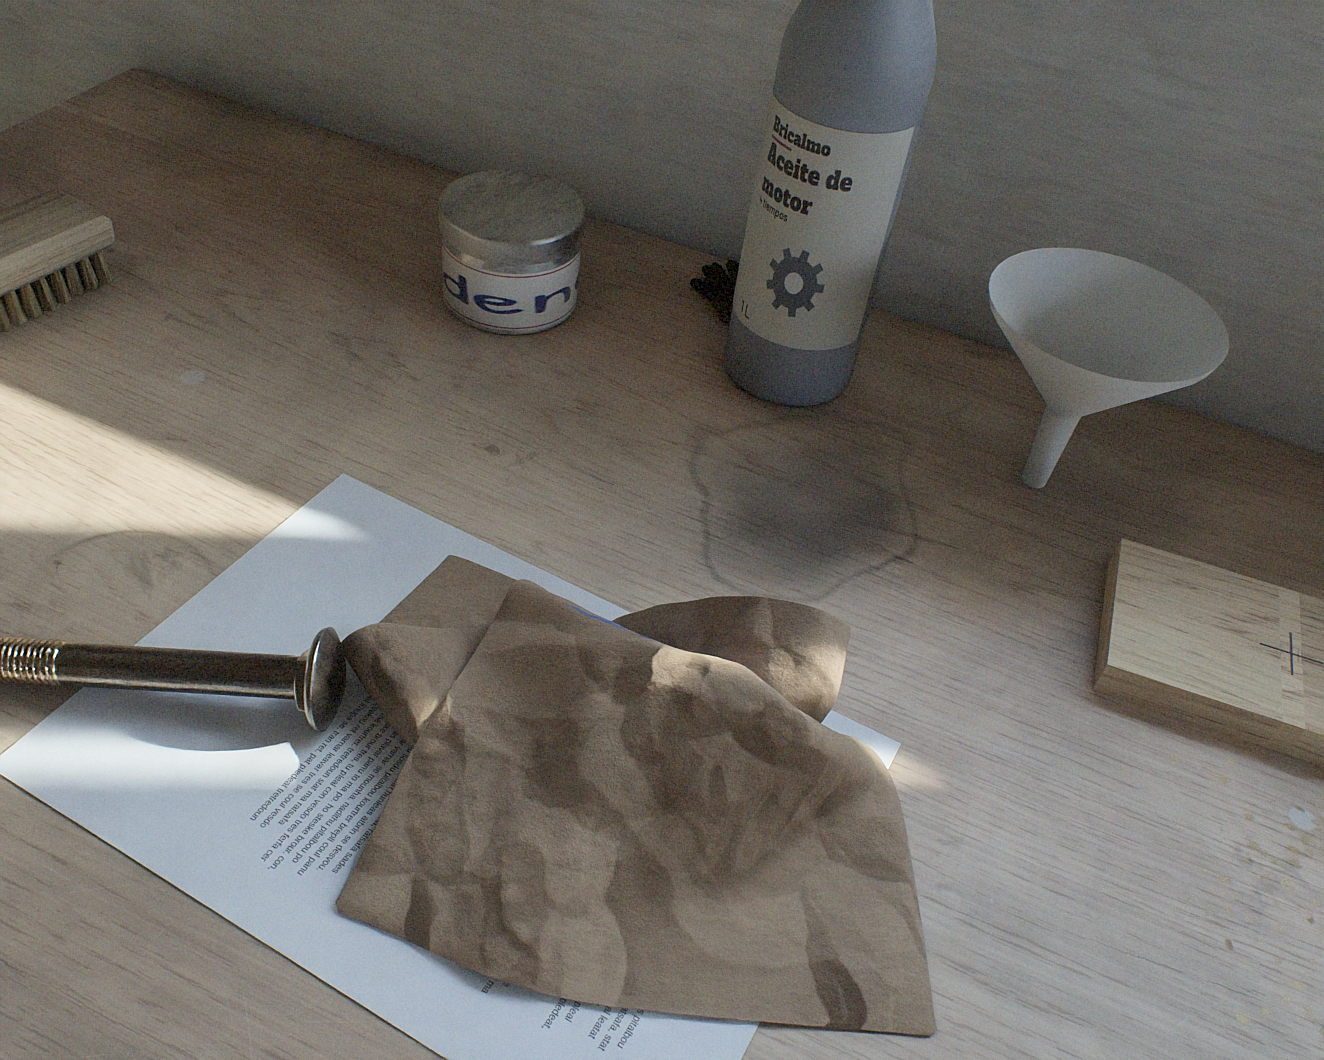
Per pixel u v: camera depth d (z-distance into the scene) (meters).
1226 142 0.627
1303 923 0.476
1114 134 0.647
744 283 0.650
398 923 0.432
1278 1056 0.435
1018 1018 0.435
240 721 0.492
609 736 0.443
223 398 0.637
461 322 0.708
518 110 0.790
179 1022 0.404
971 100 0.667
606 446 0.641
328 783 0.475
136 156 0.806
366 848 0.447
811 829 0.474
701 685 0.446
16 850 0.443
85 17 0.894
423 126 0.828
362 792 0.474
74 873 0.438
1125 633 0.555
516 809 0.441
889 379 0.711
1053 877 0.479
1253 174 0.631
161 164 0.802
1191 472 0.676
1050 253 0.622
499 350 0.692
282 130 0.852
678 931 0.442
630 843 0.441
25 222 0.661
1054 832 0.494
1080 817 0.501
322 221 0.772
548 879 0.429
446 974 0.425
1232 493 0.667
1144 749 0.530
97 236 0.672
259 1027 0.406
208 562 0.553
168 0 0.853
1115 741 0.532
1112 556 0.610
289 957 0.423
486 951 0.423
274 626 0.529
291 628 0.529
